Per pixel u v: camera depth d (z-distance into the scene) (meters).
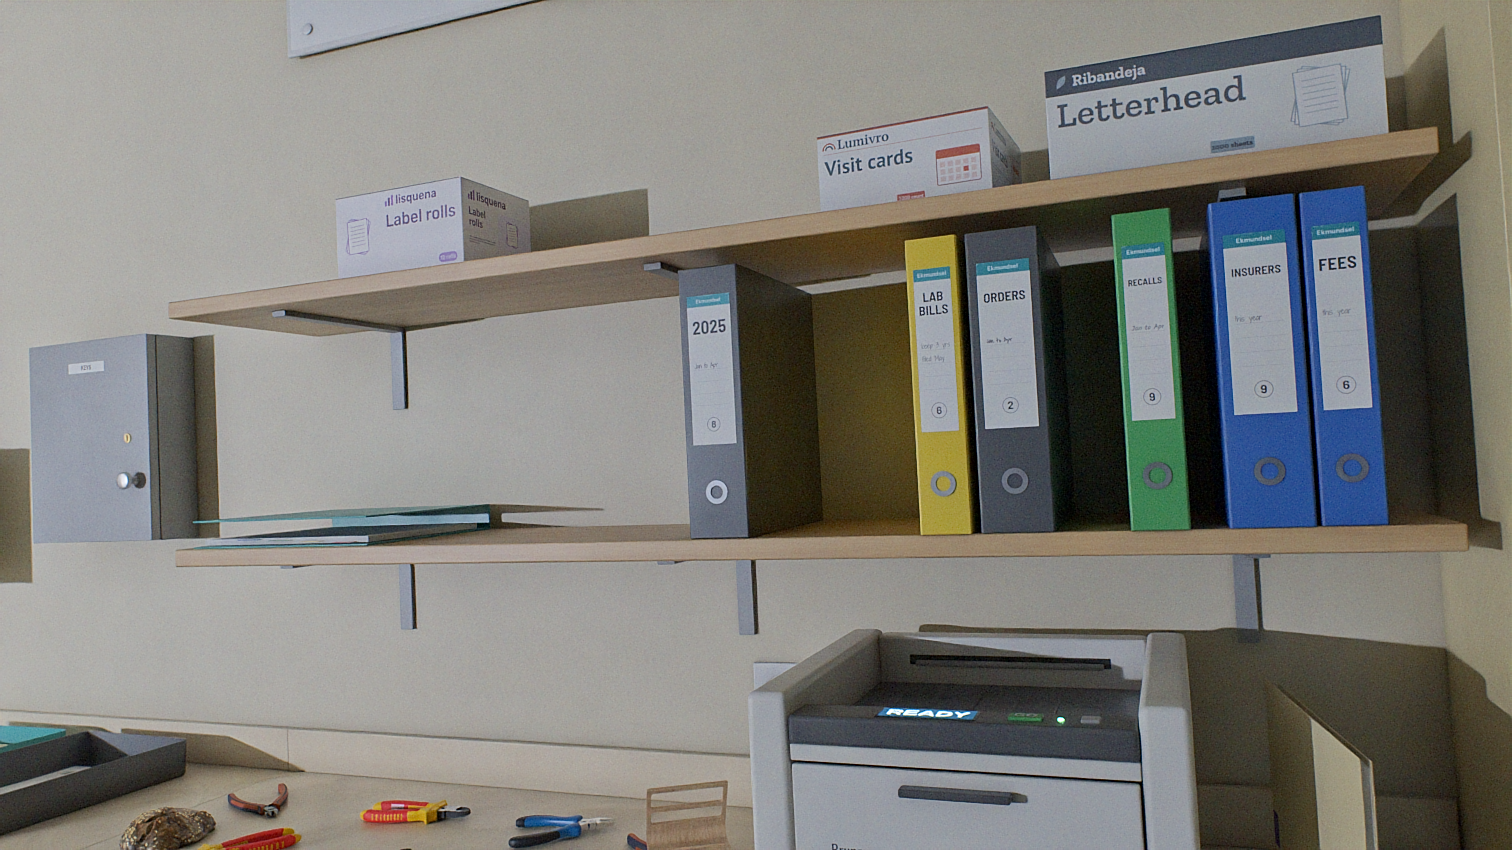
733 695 1.498
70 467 1.868
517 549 1.293
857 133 1.194
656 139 1.559
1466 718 1.112
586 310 1.598
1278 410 0.987
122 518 1.818
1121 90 1.068
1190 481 1.283
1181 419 1.014
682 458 1.534
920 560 1.403
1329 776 0.881
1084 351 1.331
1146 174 1.034
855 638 1.272
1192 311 1.285
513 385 1.643
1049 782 0.904
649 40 1.566
